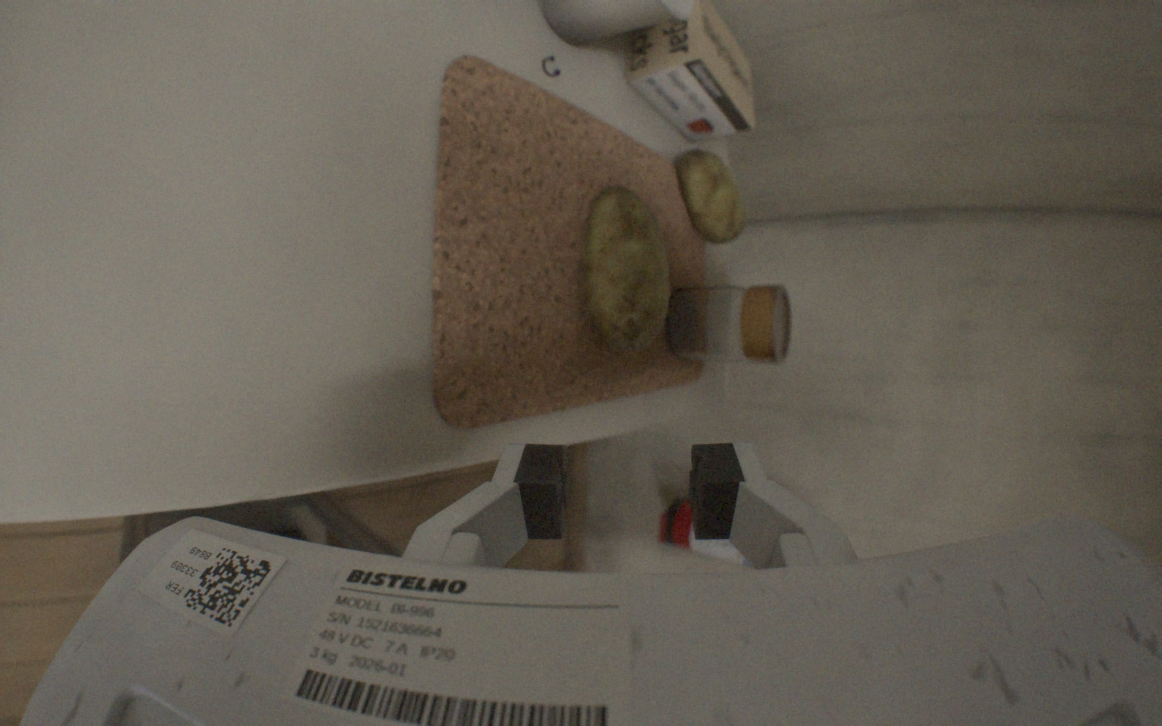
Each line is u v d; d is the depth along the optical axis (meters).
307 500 0.832
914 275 0.966
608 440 1.594
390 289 0.197
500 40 0.234
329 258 0.173
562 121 0.274
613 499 1.577
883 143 0.658
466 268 0.225
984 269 0.843
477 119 0.223
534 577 0.063
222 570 0.060
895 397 1.001
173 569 0.058
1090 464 0.641
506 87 0.236
